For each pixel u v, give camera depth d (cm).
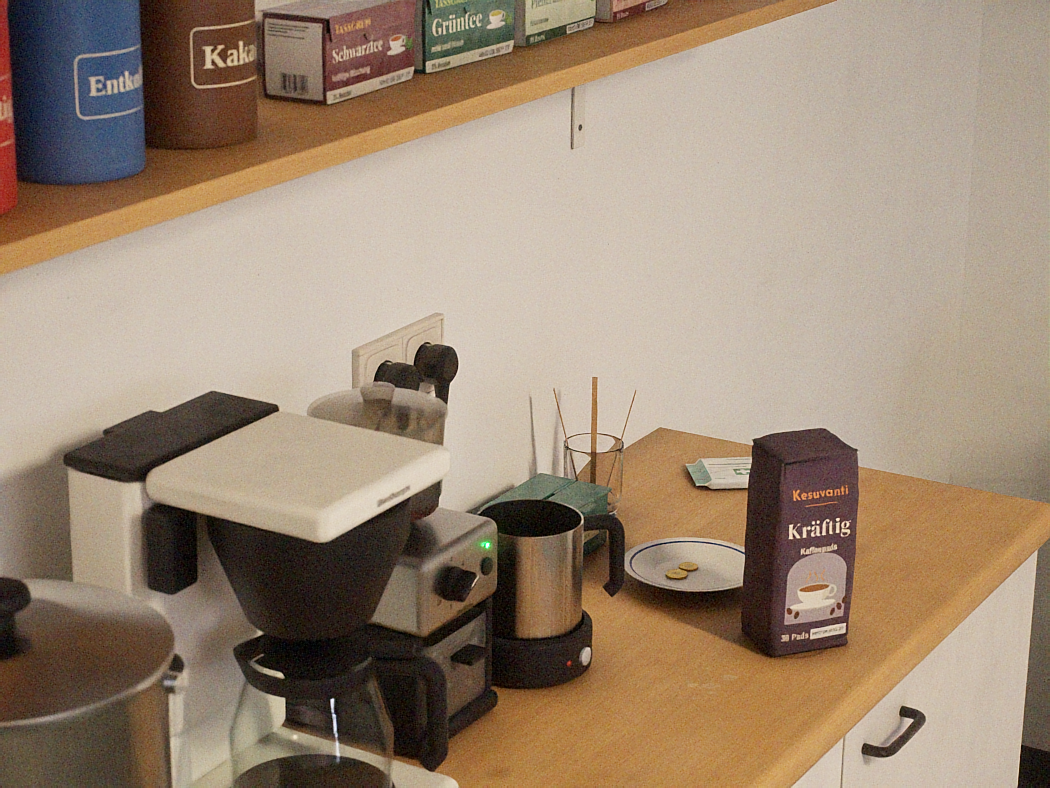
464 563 205.2
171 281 202.0
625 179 271.3
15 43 163.9
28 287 186.5
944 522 260.9
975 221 374.5
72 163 165.9
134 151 168.7
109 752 140.8
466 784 202.0
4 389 186.0
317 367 223.4
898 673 228.2
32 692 138.6
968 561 250.3
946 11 351.3
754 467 225.5
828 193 324.0
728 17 236.7
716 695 219.0
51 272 188.5
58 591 152.1
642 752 207.9
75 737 138.8
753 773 204.4
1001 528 259.4
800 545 223.2
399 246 232.2
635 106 270.4
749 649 228.7
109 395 197.4
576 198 261.9
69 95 164.4
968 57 362.8
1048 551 383.2
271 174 174.2
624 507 264.2
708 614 236.5
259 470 179.5
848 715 218.1
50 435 191.8
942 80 354.8
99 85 164.9
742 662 225.8
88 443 184.6
